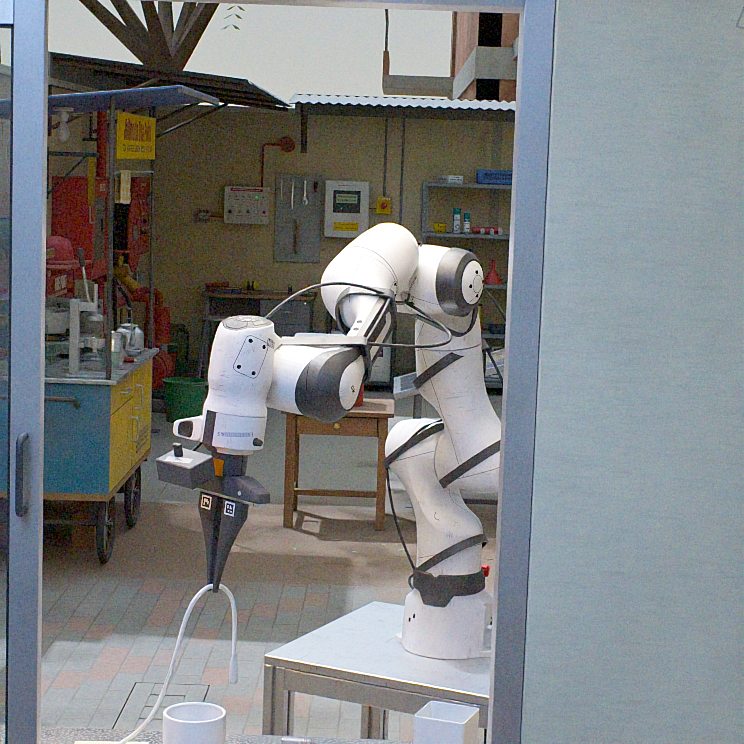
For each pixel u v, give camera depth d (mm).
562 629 1997
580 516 1980
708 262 1941
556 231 1940
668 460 1970
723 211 1934
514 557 1989
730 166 1927
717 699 2005
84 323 8320
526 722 2012
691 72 1915
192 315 13769
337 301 2447
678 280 1944
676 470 1972
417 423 2819
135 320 13139
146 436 8219
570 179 1932
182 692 5692
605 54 1914
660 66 1915
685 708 2007
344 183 13469
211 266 13717
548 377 1960
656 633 1996
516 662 2005
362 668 2713
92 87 10836
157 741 2408
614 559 1986
